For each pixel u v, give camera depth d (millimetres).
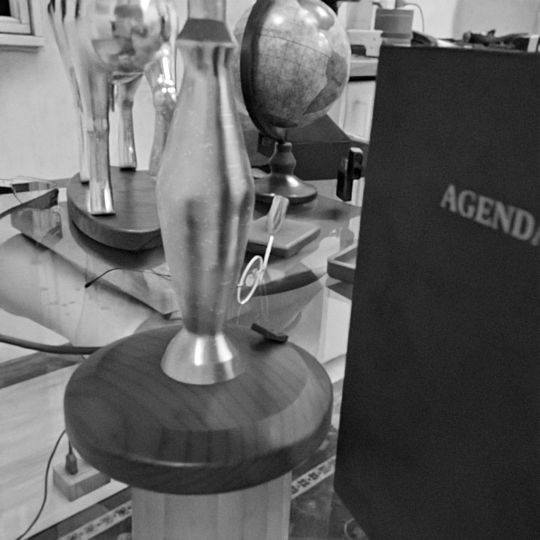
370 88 1672
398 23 1994
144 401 325
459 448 216
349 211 869
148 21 552
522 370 186
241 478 303
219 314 339
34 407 1691
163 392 332
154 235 624
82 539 1272
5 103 1564
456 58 200
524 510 192
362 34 1848
